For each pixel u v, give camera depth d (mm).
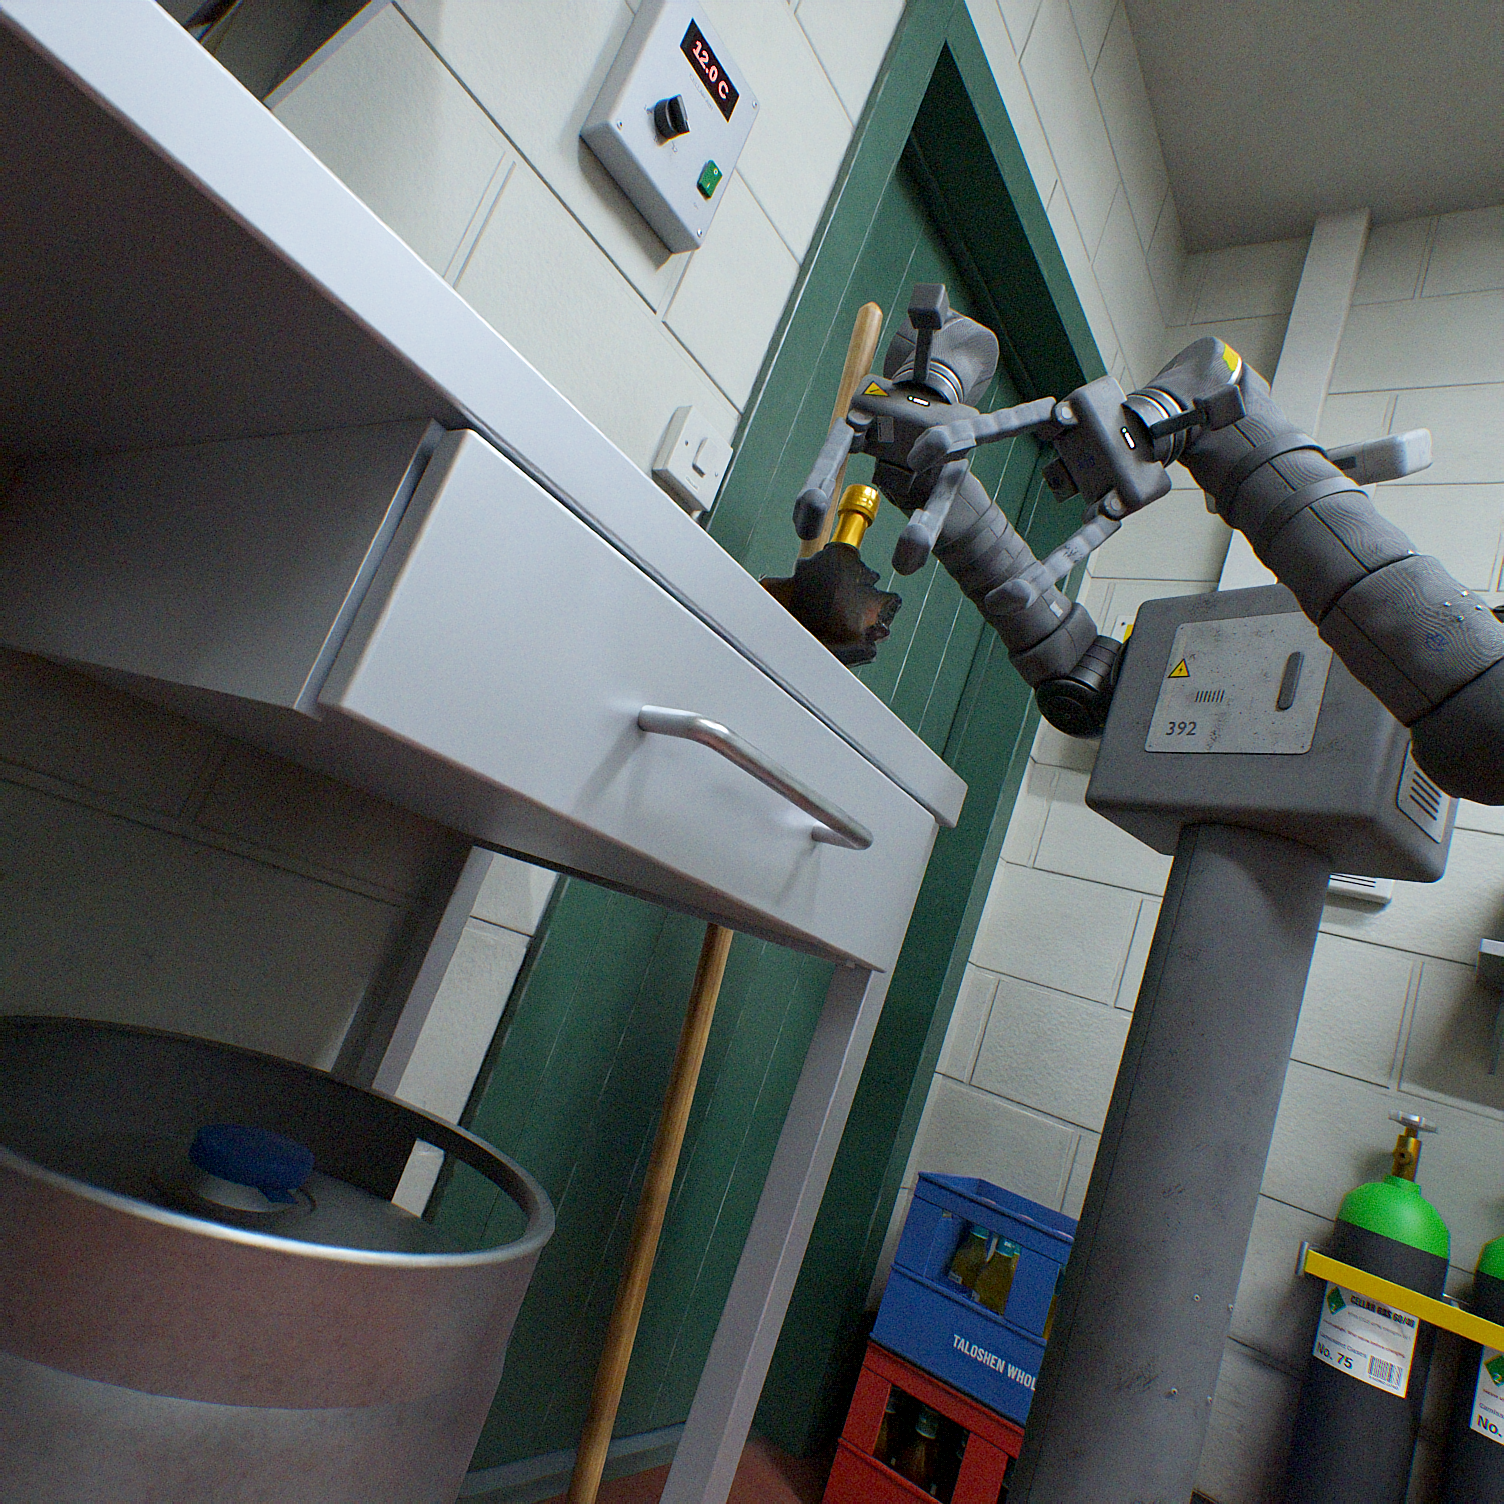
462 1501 1240
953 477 743
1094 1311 936
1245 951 982
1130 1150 972
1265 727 1009
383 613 339
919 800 675
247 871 827
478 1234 1058
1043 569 705
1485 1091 1525
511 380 371
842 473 872
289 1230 597
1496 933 1589
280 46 755
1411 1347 1352
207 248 311
